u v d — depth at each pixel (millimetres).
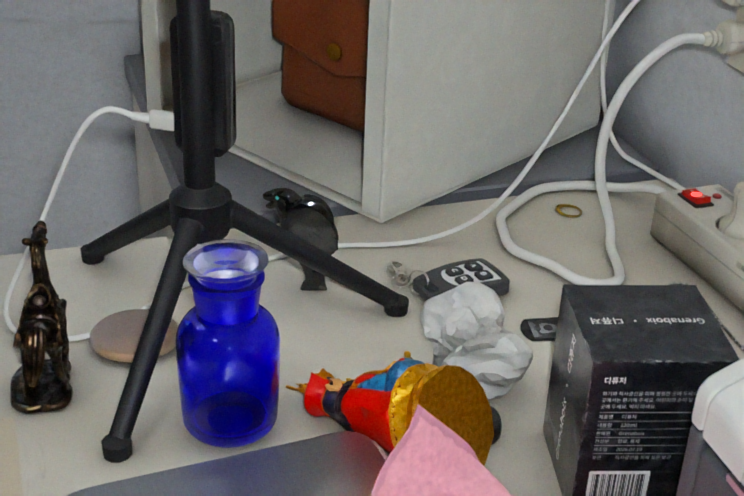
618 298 615
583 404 579
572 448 601
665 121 1032
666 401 575
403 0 819
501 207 930
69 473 625
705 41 825
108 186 1299
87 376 704
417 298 800
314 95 1052
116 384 698
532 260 846
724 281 811
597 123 1088
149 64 1044
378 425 610
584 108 1060
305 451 607
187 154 682
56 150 1259
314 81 1045
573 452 599
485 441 628
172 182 971
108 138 1271
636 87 1072
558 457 632
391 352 740
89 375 705
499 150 981
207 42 651
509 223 906
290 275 821
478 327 680
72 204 1295
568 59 1009
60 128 1249
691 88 987
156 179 1113
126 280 806
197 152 679
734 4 808
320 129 1041
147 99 1065
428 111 888
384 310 784
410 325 770
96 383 698
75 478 622
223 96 671
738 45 826
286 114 1069
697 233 834
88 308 772
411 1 826
